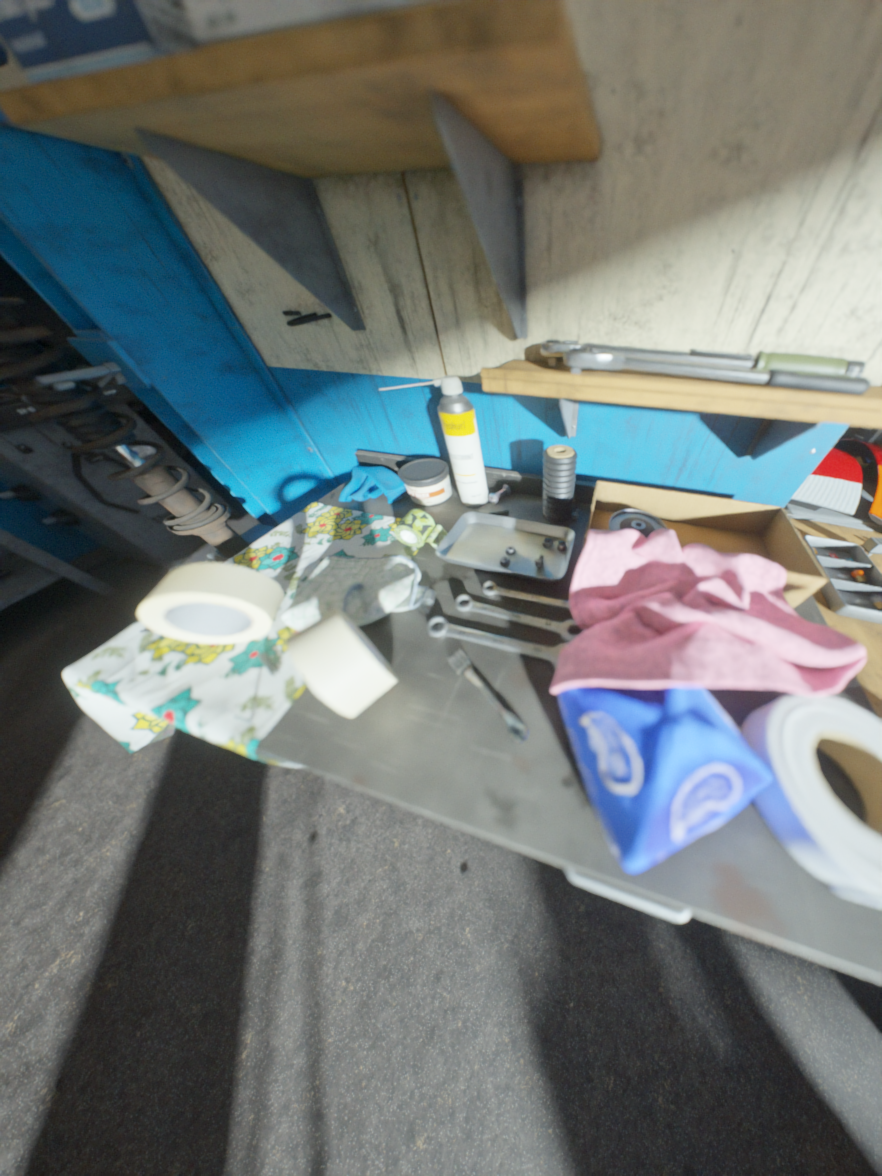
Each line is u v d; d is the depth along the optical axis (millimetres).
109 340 444
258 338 593
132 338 470
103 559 1697
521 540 535
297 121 254
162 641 385
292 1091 586
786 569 467
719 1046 629
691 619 316
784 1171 535
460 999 669
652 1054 622
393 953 714
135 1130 553
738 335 408
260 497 695
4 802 905
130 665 360
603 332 444
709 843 253
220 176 321
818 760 298
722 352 393
